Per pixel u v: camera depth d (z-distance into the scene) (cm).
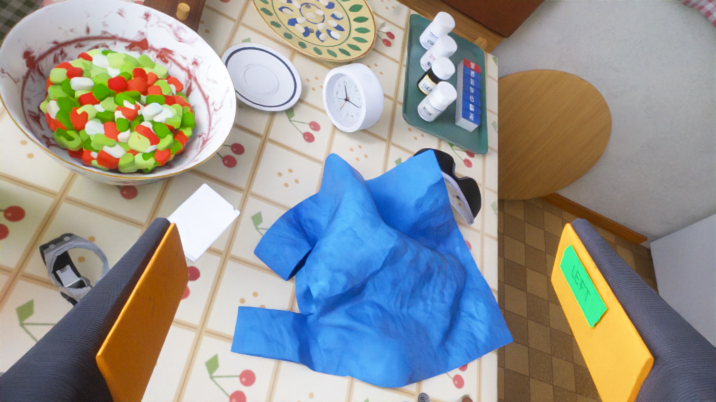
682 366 6.8
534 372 172.2
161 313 9.0
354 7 89.9
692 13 141.9
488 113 96.7
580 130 176.3
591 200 213.1
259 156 69.0
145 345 8.3
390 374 60.3
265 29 80.0
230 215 50.6
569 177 190.9
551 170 189.0
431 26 93.1
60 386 6.5
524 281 189.2
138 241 9.1
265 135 71.0
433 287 67.4
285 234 62.2
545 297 190.4
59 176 56.0
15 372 6.6
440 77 85.7
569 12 147.0
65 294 50.7
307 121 75.6
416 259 64.4
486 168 89.2
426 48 95.6
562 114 172.2
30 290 50.0
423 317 66.5
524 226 202.8
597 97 167.2
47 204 54.2
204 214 49.4
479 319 72.0
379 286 62.7
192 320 55.6
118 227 56.5
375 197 73.9
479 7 141.1
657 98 166.7
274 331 57.3
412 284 65.3
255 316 57.8
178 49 63.3
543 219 210.0
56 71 56.2
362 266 59.8
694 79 158.9
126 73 59.2
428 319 66.8
